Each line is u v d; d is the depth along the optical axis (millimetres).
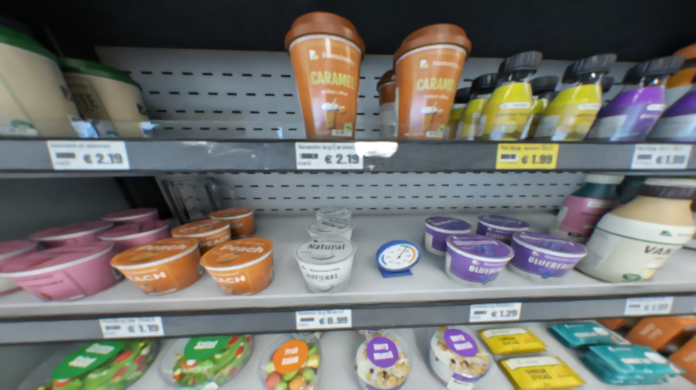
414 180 508
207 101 406
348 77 168
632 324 382
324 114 176
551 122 204
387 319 212
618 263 236
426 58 167
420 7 263
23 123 179
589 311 225
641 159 187
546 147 180
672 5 258
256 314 203
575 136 197
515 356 342
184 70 382
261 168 169
